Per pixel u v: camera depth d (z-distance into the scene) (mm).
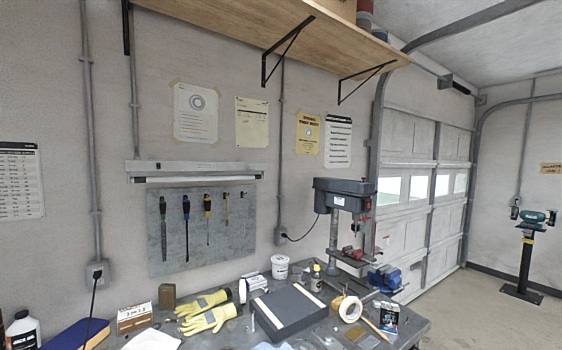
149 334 843
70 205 857
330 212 1339
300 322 909
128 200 962
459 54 2236
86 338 753
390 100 2005
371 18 1220
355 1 1044
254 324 904
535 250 2833
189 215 1094
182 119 1049
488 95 3153
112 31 876
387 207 2095
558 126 2644
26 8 746
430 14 1647
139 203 986
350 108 1712
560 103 2626
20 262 797
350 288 1177
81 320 878
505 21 1706
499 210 3101
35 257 817
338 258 1176
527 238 2662
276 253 1446
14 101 751
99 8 848
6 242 773
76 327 841
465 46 2082
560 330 2149
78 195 868
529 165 2850
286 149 1409
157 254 1048
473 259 3362
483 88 3196
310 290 1203
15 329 723
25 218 791
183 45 1022
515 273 2992
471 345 1945
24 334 732
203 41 1069
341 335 897
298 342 847
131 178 840
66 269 869
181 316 973
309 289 1213
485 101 3114
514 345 1956
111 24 872
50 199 824
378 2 1537
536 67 2488
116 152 921
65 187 844
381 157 1911
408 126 2180
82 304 908
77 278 891
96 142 882
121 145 929
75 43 821
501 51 2157
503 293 2747
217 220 1178
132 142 949
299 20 933
